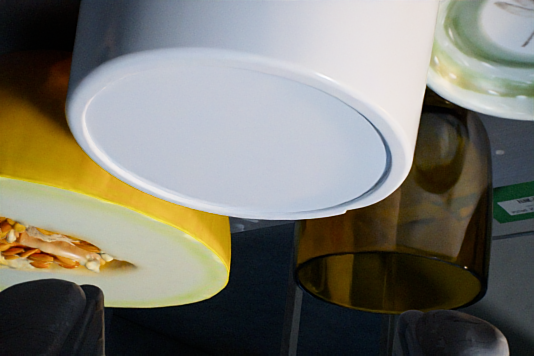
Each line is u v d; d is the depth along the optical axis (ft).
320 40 0.679
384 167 0.803
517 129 1.276
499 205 6.236
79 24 0.777
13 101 1.002
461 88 1.079
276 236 9.464
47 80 1.038
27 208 1.025
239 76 0.694
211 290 1.230
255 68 0.671
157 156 0.843
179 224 1.028
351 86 0.685
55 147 0.975
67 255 1.200
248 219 1.716
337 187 0.854
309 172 0.832
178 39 0.671
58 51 1.139
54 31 1.182
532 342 6.469
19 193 0.985
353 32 0.697
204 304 12.142
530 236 6.835
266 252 9.953
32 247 1.193
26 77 1.037
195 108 0.749
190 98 0.735
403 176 0.805
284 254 9.944
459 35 1.029
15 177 0.948
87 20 0.753
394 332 7.242
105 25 0.719
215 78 0.701
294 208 0.912
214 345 14.226
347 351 13.588
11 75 1.040
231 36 0.665
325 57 0.677
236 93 0.718
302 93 0.705
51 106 1.009
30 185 0.959
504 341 0.343
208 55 0.665
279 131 0.767
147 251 1.112
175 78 0.709
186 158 0.839
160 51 0.673
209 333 13.559
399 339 0.351
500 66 1.075
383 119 0.716
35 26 1.176
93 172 0.979
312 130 0.758
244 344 13.929
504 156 1.356
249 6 0.674
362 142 0.766
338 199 0.878
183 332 13.697
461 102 1.085
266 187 0.874
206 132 0.786
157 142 0.816
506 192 6.030
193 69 0.693
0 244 1.191
